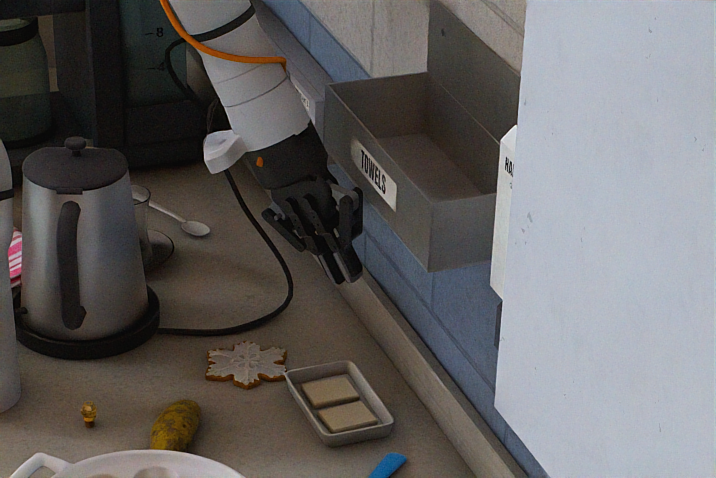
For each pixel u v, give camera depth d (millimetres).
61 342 2136
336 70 2224
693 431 896
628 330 939
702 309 866
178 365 2153
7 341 2016
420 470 2009
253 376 2130
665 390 915
